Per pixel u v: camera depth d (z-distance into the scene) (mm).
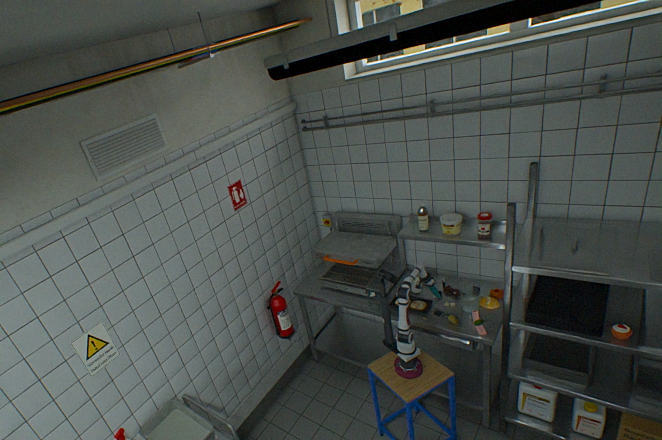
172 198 2416
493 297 2643
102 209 2095
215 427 2386
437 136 2536
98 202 2033
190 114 2434
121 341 2283
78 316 2074
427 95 2451
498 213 2525
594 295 2125
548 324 2092
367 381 3389
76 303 2057
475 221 2635
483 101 2267
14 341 1861
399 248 3042
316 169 3332
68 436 2119
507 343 2291
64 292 2004
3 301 1804
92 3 1143
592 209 2181
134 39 2105
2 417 1864
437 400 3040
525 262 2039
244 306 3034
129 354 2333
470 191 2573
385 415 3055
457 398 2793
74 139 1943
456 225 2551
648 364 2116
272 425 3275
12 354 1861
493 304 2547
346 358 3430
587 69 1910
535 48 1998
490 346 2388
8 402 1876
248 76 2754
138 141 2190
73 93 1729
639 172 1974
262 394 3315
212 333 2818
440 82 2366
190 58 2150
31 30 1226
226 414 3043
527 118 2168
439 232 2680
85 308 2097
